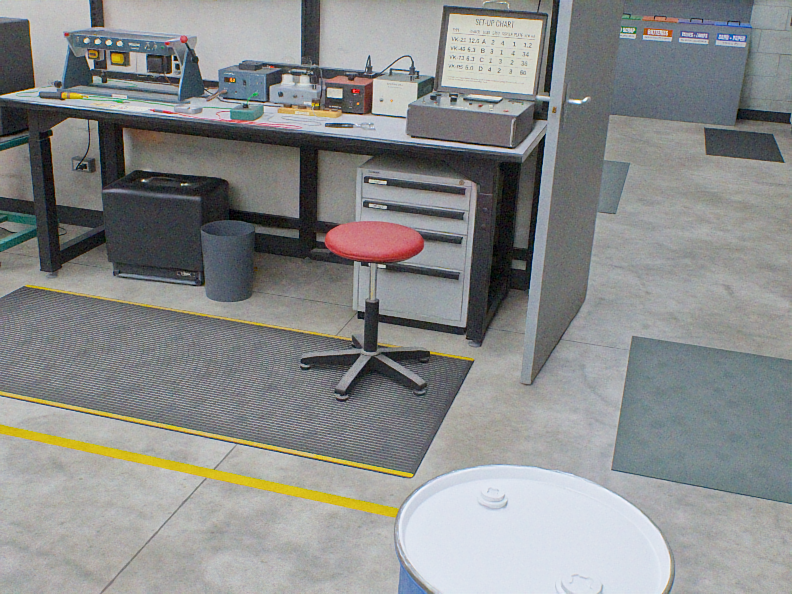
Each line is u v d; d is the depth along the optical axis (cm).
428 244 367.3
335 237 317.8
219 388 326.0
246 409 312.6
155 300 399.4
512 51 365.9
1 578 228.8
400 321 385.5
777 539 258.9
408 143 341.1
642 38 845.8
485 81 370.6
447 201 359.1
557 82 300.8
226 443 292.8
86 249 438.2
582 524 142.3
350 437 298.8
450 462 288.5
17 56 415.1
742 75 832.4
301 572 236.2
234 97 403.5
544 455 295.0
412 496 144.4
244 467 280.4
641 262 477.0
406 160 379.9
